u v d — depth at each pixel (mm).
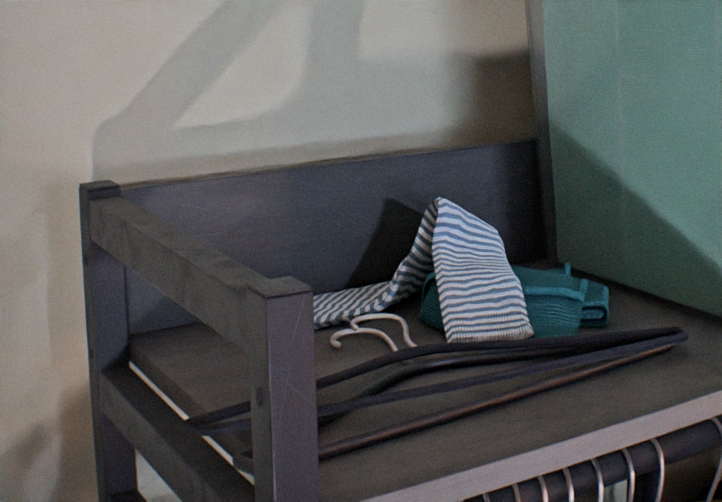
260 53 1130
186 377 892
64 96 1025
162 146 1082
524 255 1222
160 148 1081
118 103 1054
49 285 1032
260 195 1050
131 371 963
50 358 1037
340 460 743
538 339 926
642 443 1086
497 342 922
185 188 1009
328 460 743
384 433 771
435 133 1250
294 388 654
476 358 915
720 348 943
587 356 881
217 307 706
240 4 1113
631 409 821
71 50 1025
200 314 733
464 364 913
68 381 1049
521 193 1213
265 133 1140
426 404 838
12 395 1020
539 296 1013
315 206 1082
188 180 1016
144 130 1071
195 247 781
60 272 1037
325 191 1086
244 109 1126
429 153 1146
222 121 1114
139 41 1060
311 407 661
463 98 1266
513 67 1299
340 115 1185
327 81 1173
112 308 966
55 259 1033
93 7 1033
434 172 1151
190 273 743
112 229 891
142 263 831
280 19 1138
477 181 1181
